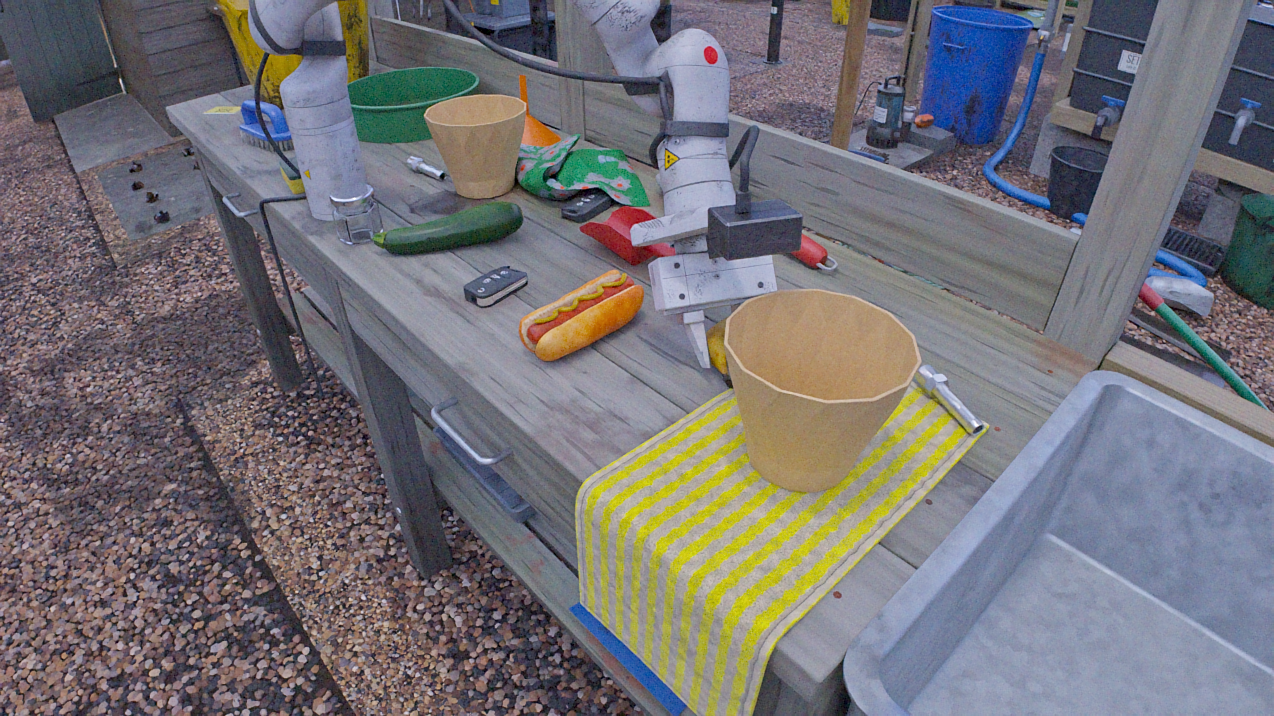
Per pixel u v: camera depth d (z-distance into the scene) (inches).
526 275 33.70
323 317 80.57
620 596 24.54
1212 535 26.57
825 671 18.25
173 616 56.48
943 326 31.11
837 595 20.12
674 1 279.84
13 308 97.32
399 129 49.82
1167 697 25.72
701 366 28.20
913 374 20.07
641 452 24.70
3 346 89.21
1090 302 28.29
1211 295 94.24
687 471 23.96
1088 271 27.83
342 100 37.17
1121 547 29.97
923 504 22.84
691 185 26.40
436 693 52.12
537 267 35.42
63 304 97.76
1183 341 87.06
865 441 21.31
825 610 19.75
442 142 39.40
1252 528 25.19
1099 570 30.92
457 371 28.74
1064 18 282.69
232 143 52.02
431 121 38.82
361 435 74.81
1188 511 27.08
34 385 82.03
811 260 34.62
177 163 143.28
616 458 24.71
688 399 27.22
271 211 42.93
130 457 72.10
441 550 59.82
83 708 49.49
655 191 42.76
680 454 24.61
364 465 71.24
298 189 43.33
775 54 196.58
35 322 93.84
